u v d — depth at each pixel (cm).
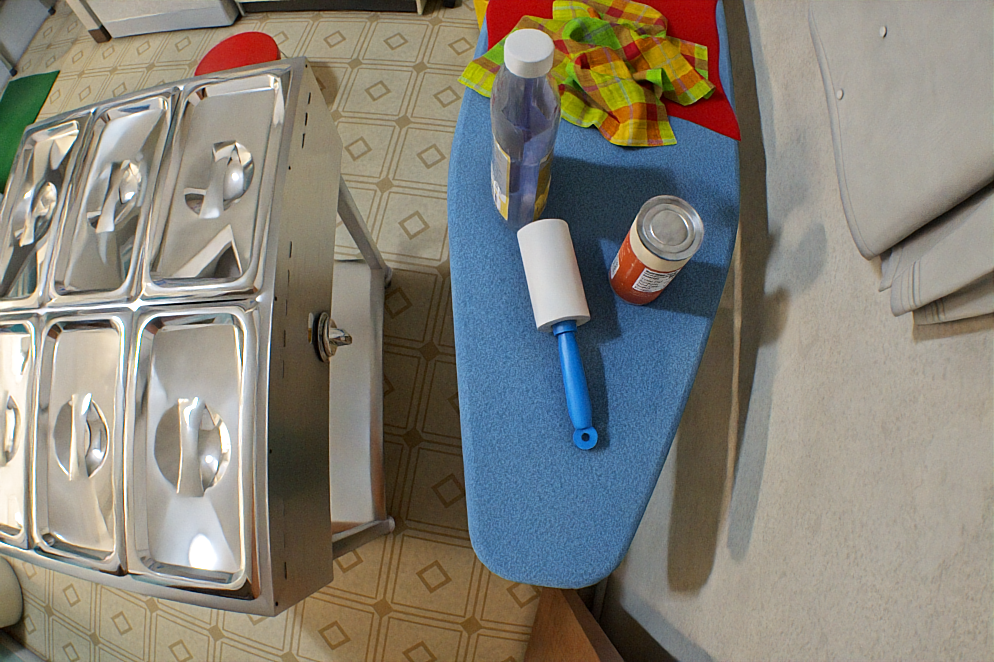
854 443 40.5
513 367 57.1
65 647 118.6
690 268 59.8
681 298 58.8
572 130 64.9
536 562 51.6
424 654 123.4
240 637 123.8
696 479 80.4
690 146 64.2
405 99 167.9
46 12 197.8
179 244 61.0
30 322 57.1
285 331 61.5
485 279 59.8
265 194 60.7
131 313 57.1
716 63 68.1
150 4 164.8
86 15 167.3
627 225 61.3
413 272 151.6
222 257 60.3
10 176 64.2
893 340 37.2
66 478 52.9
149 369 56.6
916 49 27.2
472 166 63.6
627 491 53.4
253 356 55.5
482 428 55.5
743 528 59.4
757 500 57.7
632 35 63.8
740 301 75.6
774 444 56.8
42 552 48.7
